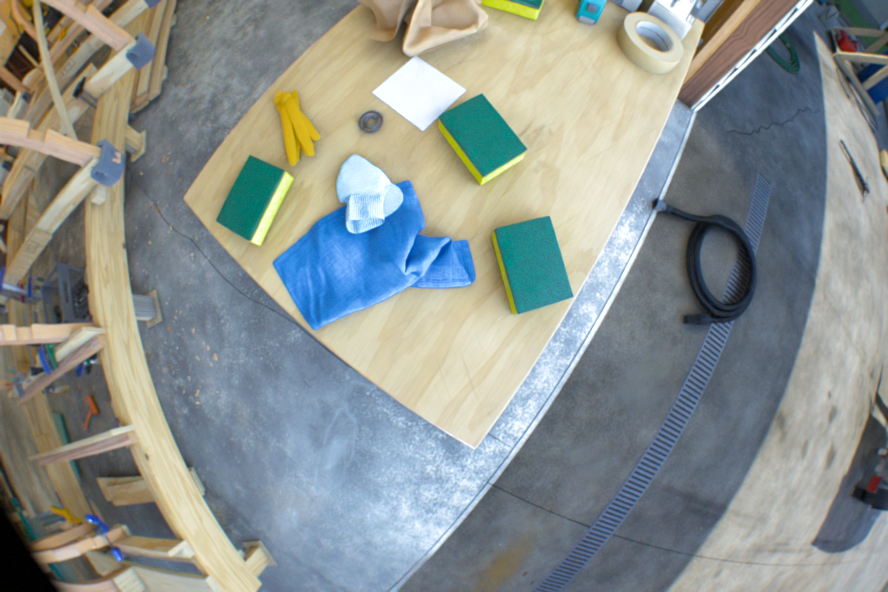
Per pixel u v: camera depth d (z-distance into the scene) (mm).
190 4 1488
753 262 1332
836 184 1667
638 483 1124
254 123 429
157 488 578
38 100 682
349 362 373
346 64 465
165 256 1137
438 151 444
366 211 384
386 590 902
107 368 640
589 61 508
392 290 390
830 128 1813
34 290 742
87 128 1201
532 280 385
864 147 1894
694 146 1523
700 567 999
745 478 1145
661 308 1312
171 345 1052
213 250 1178
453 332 394
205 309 1117
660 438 1179
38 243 607
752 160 1564
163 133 1264
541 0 493
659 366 1254
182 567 692
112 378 641
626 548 1038
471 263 413
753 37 1005
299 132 415
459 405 375
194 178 1235
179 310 1096
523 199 440
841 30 2061
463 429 368
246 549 828
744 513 1090
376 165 432
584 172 458
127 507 717
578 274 425
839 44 2112
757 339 1324
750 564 984
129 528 660
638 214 1397
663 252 1370
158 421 783
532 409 1176
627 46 506
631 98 500
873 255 1597
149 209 1170
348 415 1103
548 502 1086
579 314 1276
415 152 441
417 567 958
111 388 625
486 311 404
